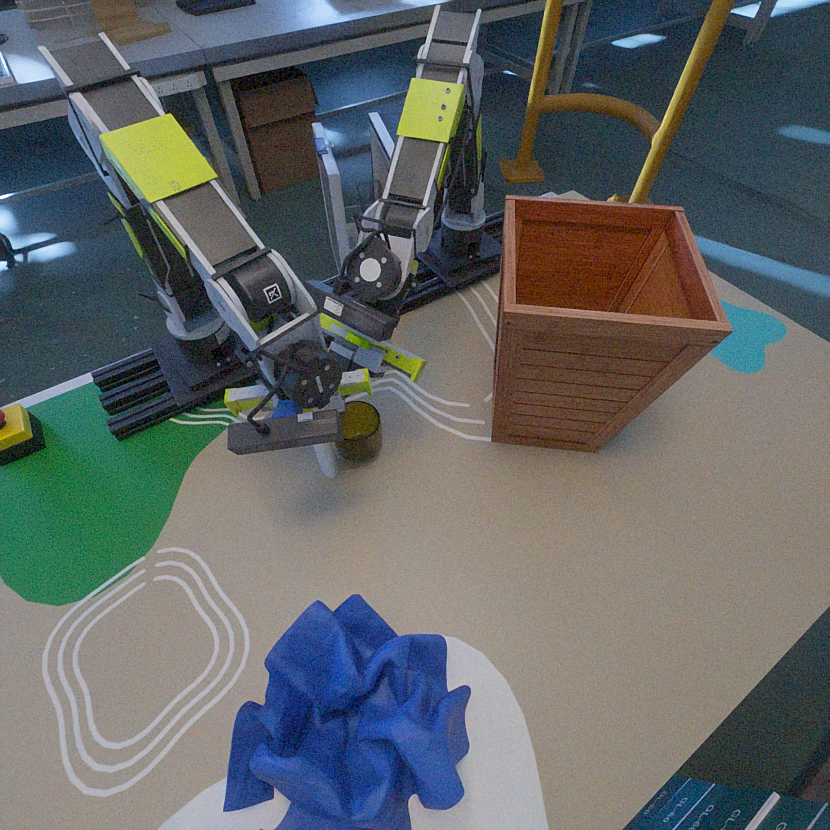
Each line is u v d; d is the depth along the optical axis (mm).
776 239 2303
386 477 716
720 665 561
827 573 627
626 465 728
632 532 662
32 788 494
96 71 409
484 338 897
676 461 732
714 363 856
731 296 968
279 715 453
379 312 533
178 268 628
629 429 769
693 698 541
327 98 3363
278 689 479
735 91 3422
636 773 500
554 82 3062
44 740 519
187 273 645
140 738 520
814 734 1099
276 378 456
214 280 401
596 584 619
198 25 2049
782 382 828
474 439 758
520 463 730
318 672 533
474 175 781
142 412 761
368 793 429
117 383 819
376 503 690
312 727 518
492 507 686
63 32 1994
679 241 572
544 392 613
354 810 417
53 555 645
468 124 609
